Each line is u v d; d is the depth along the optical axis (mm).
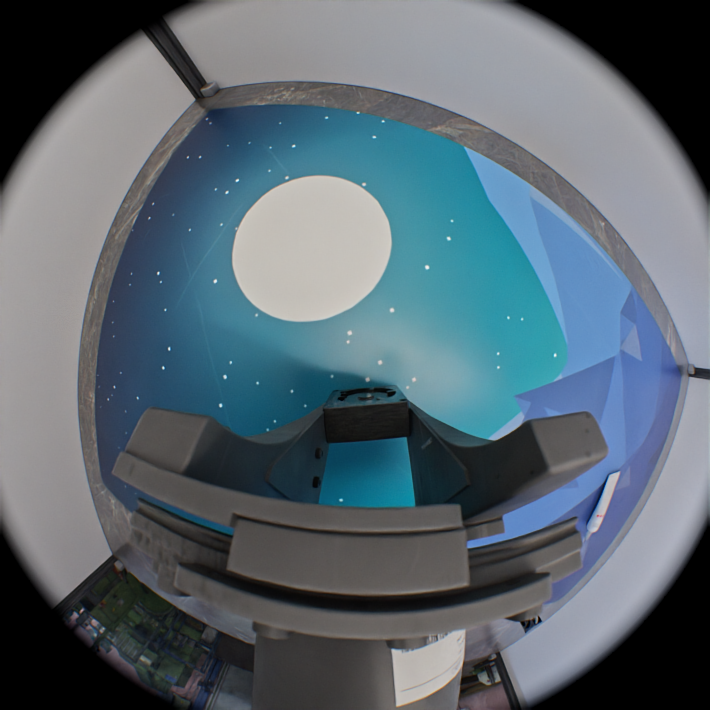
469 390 160
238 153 151
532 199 145
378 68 109
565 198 142
